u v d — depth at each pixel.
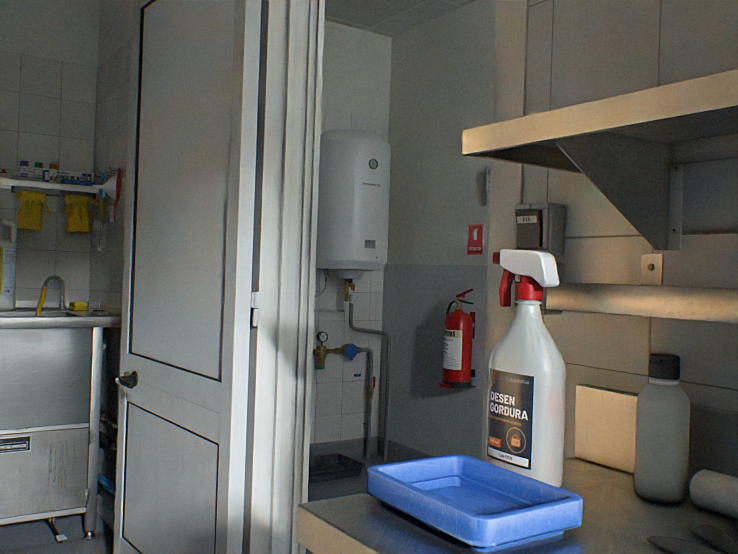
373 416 4.430
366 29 4.333
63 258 3.426
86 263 3.484
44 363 2.800
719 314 0.725
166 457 2.174
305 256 1.948
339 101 4.260
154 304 2.309
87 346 2.887
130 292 2.460
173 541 2.113
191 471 2.028
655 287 0.787
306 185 1.935
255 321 1.859
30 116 3.337
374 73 4.395
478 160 3.762
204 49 2.063
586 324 0.997
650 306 0.791
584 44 1.015
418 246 4.168
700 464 0.830
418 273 4.160
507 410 0.843
